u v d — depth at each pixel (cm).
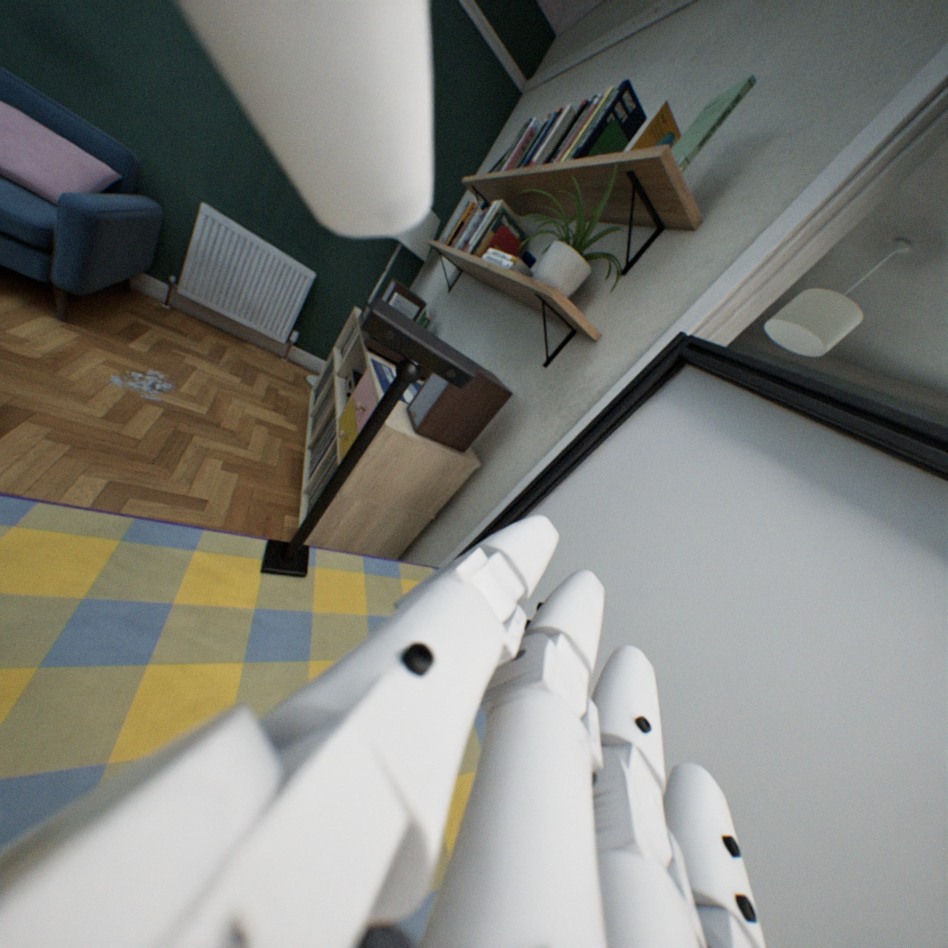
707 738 33.8
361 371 178.5
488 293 159.5
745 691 32.9
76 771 26.1
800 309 192.4
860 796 26.1
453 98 204.8
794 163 71.0
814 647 30.5
